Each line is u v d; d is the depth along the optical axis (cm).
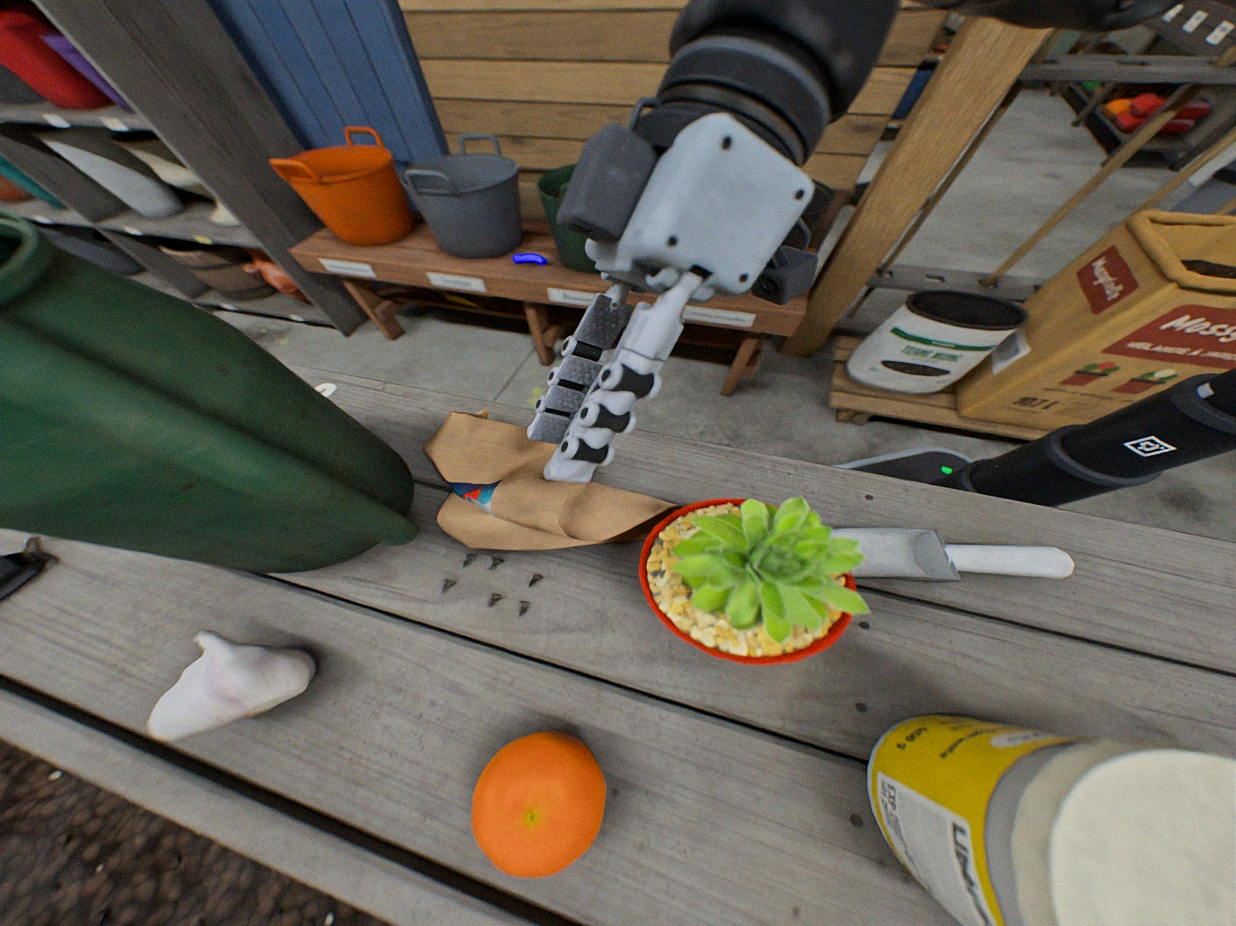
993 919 13.3
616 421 17.7
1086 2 13.3
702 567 17.1
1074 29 14.6
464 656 25.4
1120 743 13.7
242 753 22.9
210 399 16.5
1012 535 28.9
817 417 145.7
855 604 16.0
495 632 26.2
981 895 13.7
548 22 97.6
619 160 13.3
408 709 23.9
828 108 13.8
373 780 22.0
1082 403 110.3
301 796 21.7
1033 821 12.7
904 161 97.2
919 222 132.5
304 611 27.4
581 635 25.9
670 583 20.4
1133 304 85.2
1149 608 25.7
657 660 24.9
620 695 23.9
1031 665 24.1
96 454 14.4
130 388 10.4
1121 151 105.5
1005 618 26.0
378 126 132.2
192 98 110.6
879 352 123.5
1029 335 110.3
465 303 156.5
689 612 19.3
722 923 18.5
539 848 16.7
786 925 18.4
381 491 27.8
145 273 204.7
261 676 21.2
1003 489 69.5
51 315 13.3
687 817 20.6
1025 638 24.9
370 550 29.9
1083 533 28.8
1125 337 90.6
